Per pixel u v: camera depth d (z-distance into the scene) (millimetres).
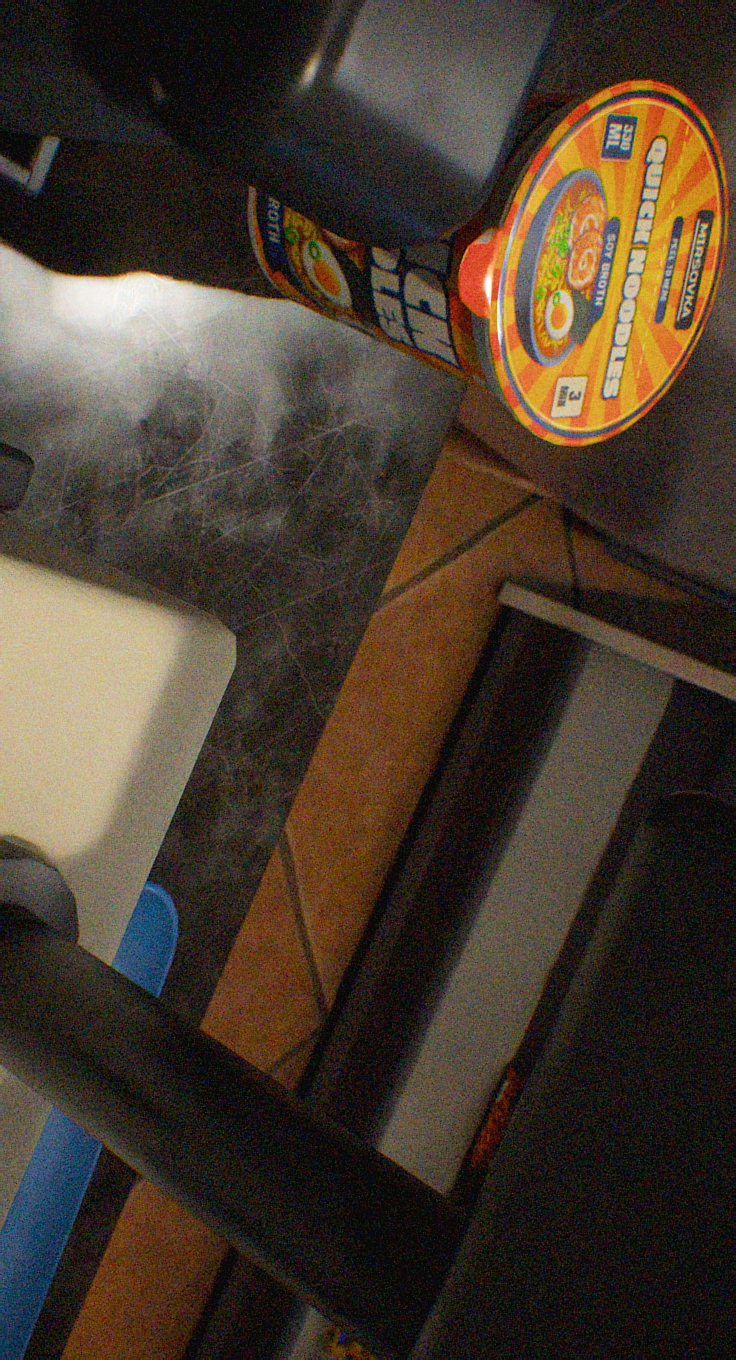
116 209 555
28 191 458
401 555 2026
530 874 2144
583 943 2265
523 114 383
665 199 543
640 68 986
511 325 517
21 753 330
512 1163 243
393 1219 263
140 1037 296
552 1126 241
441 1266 256
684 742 2267
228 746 660
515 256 509
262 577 644
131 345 574
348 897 2156
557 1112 240
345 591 673
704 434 1178
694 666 1965
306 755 688
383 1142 2125
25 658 323
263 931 2078
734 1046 228
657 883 238
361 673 2045
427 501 2025
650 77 981
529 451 1487
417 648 2093
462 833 2077
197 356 593
